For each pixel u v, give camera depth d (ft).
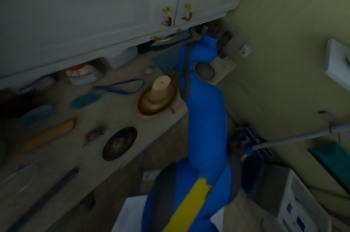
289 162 2.898
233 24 2.849
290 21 1.990
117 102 1.890
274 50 2.340
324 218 2.274
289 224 2.111
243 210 2.756
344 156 1.852
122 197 2.449
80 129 1.578
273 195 2.468
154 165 2.871
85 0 0.797
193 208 0.786
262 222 2.430
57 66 1.002
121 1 0.953
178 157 3.078
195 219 0.776
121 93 1.964
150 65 2.483
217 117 1.098
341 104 1.820
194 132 1.004
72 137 1.511
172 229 0.718
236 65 3.138
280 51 2.260
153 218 0.734
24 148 1.311
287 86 2.364
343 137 1.928
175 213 0.759
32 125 1.492
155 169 2.831
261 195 2.647
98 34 1.057
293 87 2.282
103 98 1.878
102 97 1.882
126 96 1.980
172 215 0.754
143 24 1.301
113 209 2.330
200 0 1.639
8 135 1.390
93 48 1.108
